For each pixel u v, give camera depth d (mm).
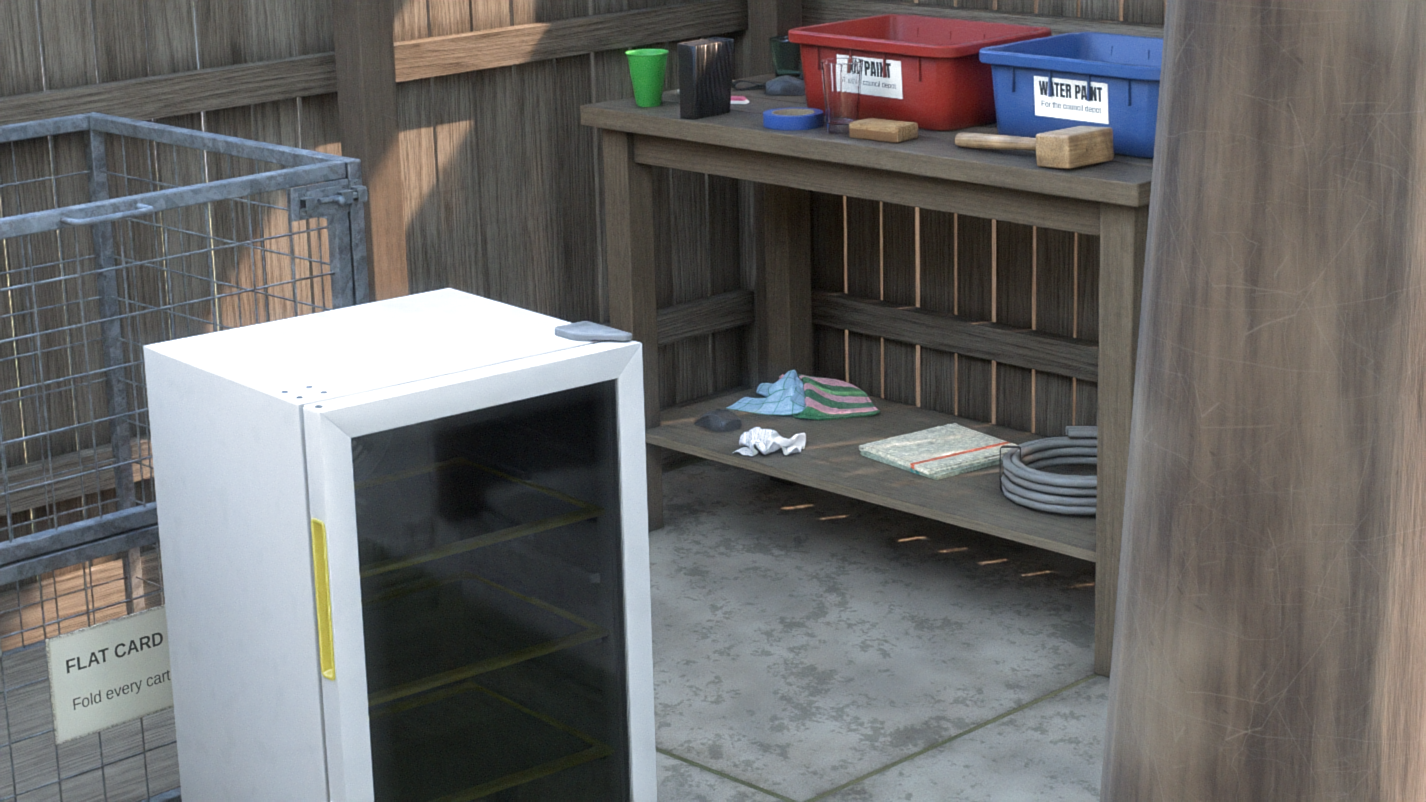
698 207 5796
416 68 5122
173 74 4769
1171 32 1400
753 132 4842
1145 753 1467
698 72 4946
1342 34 1320
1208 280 1379
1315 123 1331
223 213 4920
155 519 3792
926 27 5097
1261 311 1365
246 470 3273
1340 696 1410
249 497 3280
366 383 3221
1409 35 1321
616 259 5235
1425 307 1370
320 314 3584
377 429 3155
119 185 4752
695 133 4954
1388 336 1361
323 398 3158
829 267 5885
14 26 4551
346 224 3942
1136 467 1461
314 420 3112
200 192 3750
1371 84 1326
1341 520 1384
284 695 3306
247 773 3430
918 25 5111
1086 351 5343
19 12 4553
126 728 4160
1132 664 1469
